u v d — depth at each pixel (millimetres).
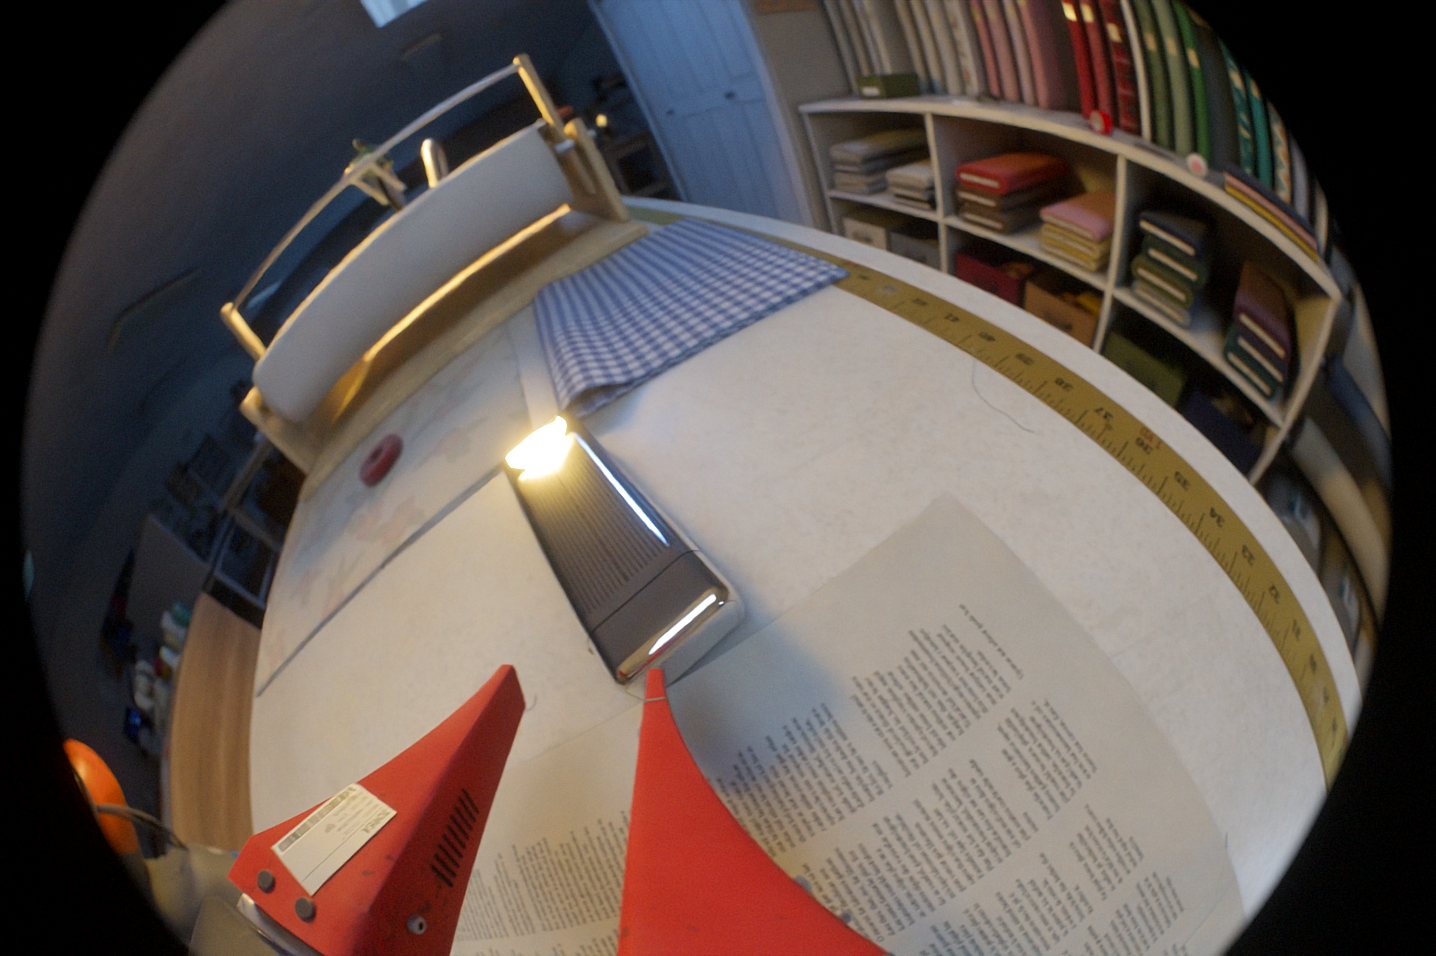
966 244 1210
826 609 141
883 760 105
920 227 1440
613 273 403
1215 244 407
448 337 486
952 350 190
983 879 70
